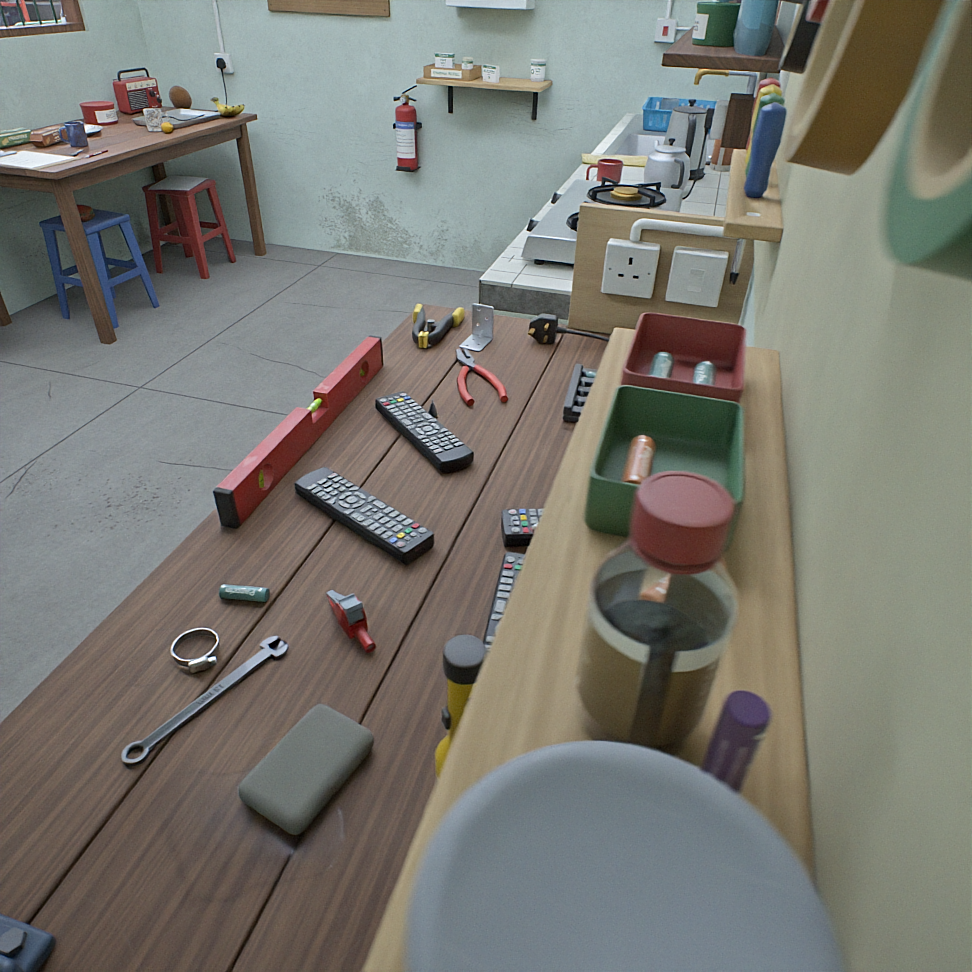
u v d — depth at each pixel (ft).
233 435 8.654
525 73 11.412
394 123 12.153
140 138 10.720
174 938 1.613
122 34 12.367
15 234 11.157
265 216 14.149
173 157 11.120
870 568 0.804
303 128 12.943
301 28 12.003
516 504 2.937
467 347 4.103
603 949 0.447
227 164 13.763
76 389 9.462
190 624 2.367
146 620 2.376
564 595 1.112
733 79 10.659
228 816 1.845
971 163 0.297
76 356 10.231
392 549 2.613
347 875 1.732
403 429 3.287
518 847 0.498
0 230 10.905
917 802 0.576
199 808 1.860
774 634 1.058
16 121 10.817
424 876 0.477
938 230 0.310
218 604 2.443
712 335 1.721
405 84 12.024
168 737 2.030
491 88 10.861
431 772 1.957
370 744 1.970
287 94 12.685
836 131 0.794
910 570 0.687
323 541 2.724
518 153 12.120
